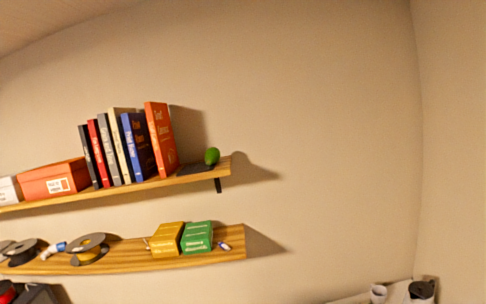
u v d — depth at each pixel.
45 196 0.785
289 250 1.091
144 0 0.829
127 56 0.888
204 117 0.950
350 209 1.050
